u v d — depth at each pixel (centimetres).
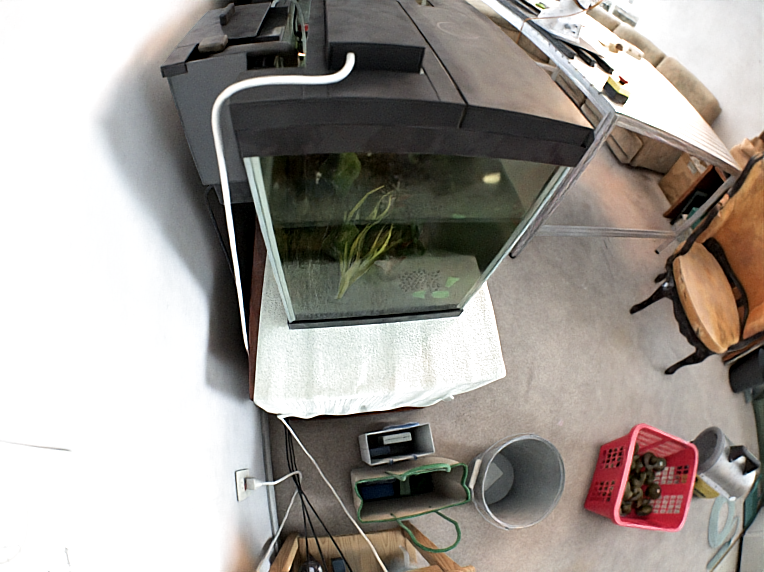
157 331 37.6
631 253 158.8
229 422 63.4
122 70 25.3
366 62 22.1
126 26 23.3
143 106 31.9
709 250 112.8
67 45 15.1
